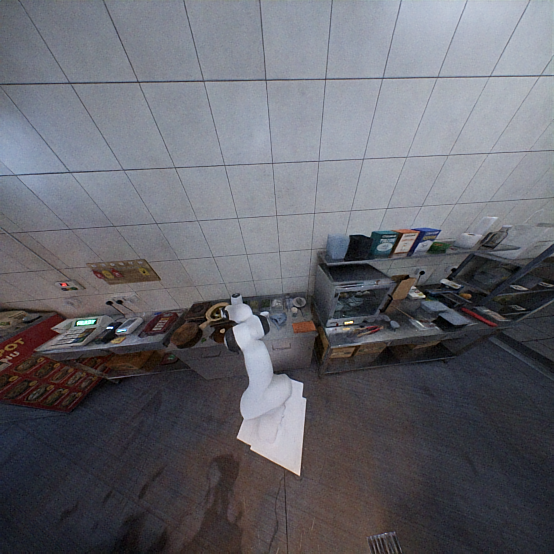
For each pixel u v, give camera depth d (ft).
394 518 2.605
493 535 2.433
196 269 3.645
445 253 3.083
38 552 2.507
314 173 2.597
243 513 2.723
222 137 2.192
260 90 1.942
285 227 3.176
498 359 4.920
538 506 2.632
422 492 2.816
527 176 2.983
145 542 2.534
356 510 2.690
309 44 1.756
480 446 3.280
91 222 2.749
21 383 3.449
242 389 4.534
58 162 2.193
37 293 3.642
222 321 3.709
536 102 2.282
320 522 2.608
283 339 3.296
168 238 3.083
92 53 1.657
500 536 2.423
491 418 3.669
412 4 1.655
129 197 2.557
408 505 2.706
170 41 1.656
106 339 3.532
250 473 3.120
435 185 2.922
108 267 3.337
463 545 2.377
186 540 2.530
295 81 1.923
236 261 3.609
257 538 2.513
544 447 3.219
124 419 4.038
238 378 4.825
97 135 2.058
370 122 2.244
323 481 2.984
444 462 3.113
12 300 3.704
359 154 2.484
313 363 5.132
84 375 4.526
